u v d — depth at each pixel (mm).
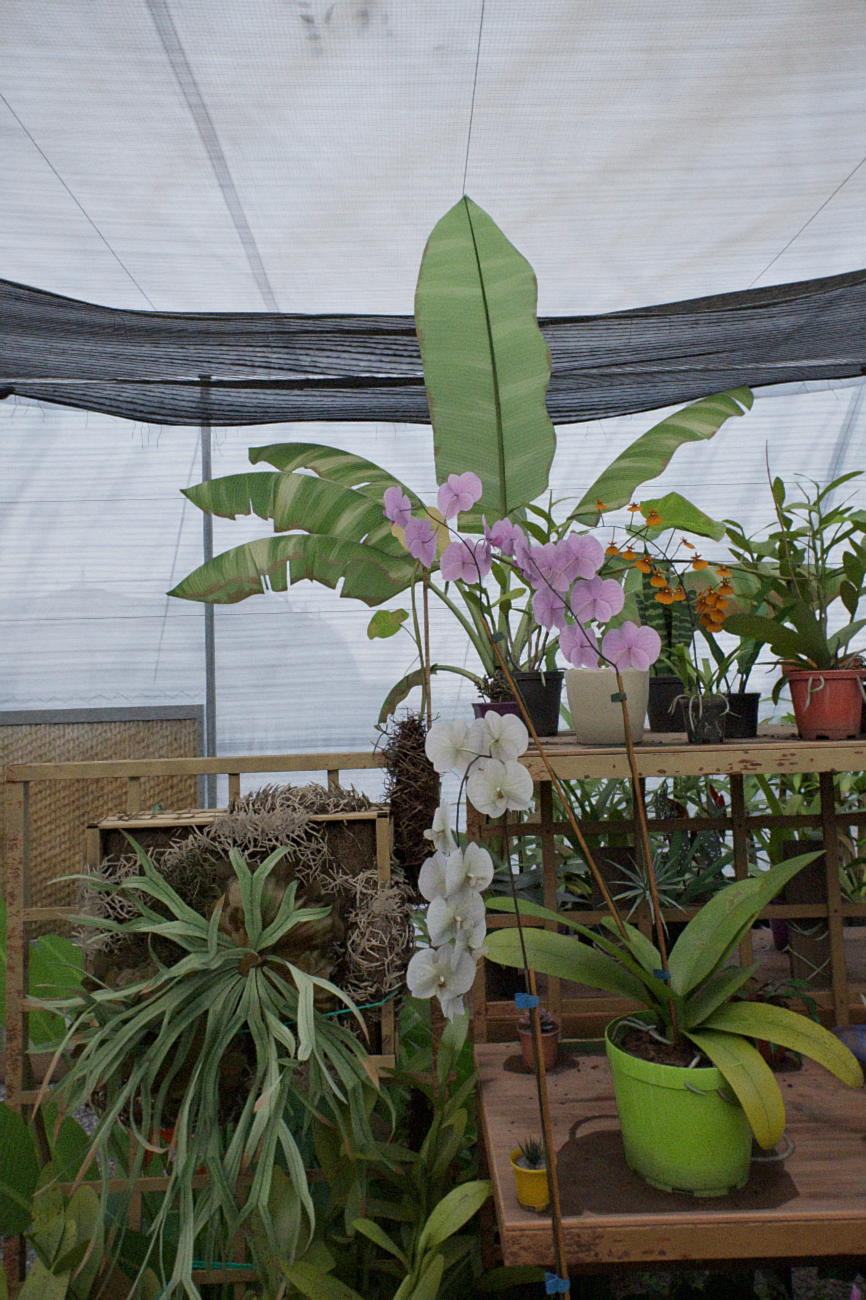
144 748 4338
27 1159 1525
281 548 2650
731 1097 1115
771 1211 1086
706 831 2162
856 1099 1363
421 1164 1465
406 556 3352
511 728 982
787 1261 1929
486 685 1560
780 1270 2438
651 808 4086
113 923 1307
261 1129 1224
